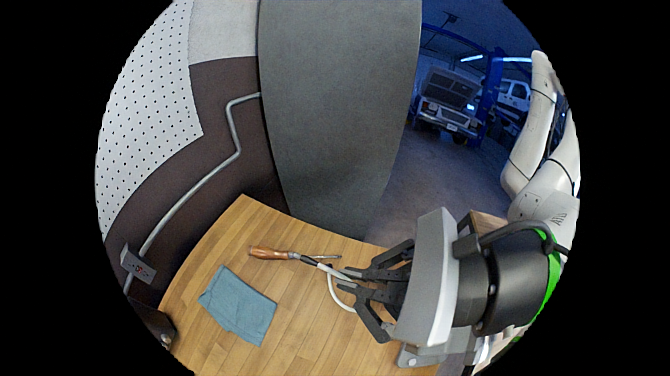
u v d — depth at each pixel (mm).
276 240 312
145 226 104
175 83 118
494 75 1695
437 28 1785
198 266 205
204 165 289
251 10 165
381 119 323
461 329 77
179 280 147
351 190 512
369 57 236
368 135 363
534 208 54
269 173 597
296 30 223
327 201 603
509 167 229
